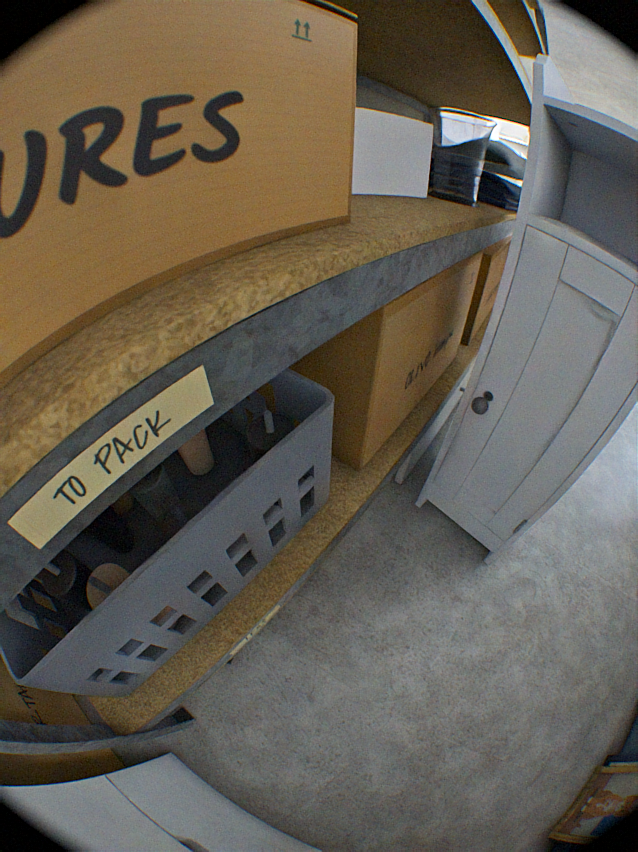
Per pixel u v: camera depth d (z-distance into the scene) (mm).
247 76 67
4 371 67
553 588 491
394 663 431
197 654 272
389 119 233
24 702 176
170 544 191
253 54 58
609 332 222
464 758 288
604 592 458
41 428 62
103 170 60
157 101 54
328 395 288
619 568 488
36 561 71
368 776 285
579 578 495
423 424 501
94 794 82
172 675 250
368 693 397
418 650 444
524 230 236
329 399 284
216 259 121
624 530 553
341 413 387
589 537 557
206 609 277
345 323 164
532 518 412
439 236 205
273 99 83
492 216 305
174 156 76
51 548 76
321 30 60
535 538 573
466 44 142
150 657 257
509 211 434
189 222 100
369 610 498
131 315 92
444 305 398
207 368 106
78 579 208
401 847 152
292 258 122
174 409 102
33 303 67
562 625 433
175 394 99
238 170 100
